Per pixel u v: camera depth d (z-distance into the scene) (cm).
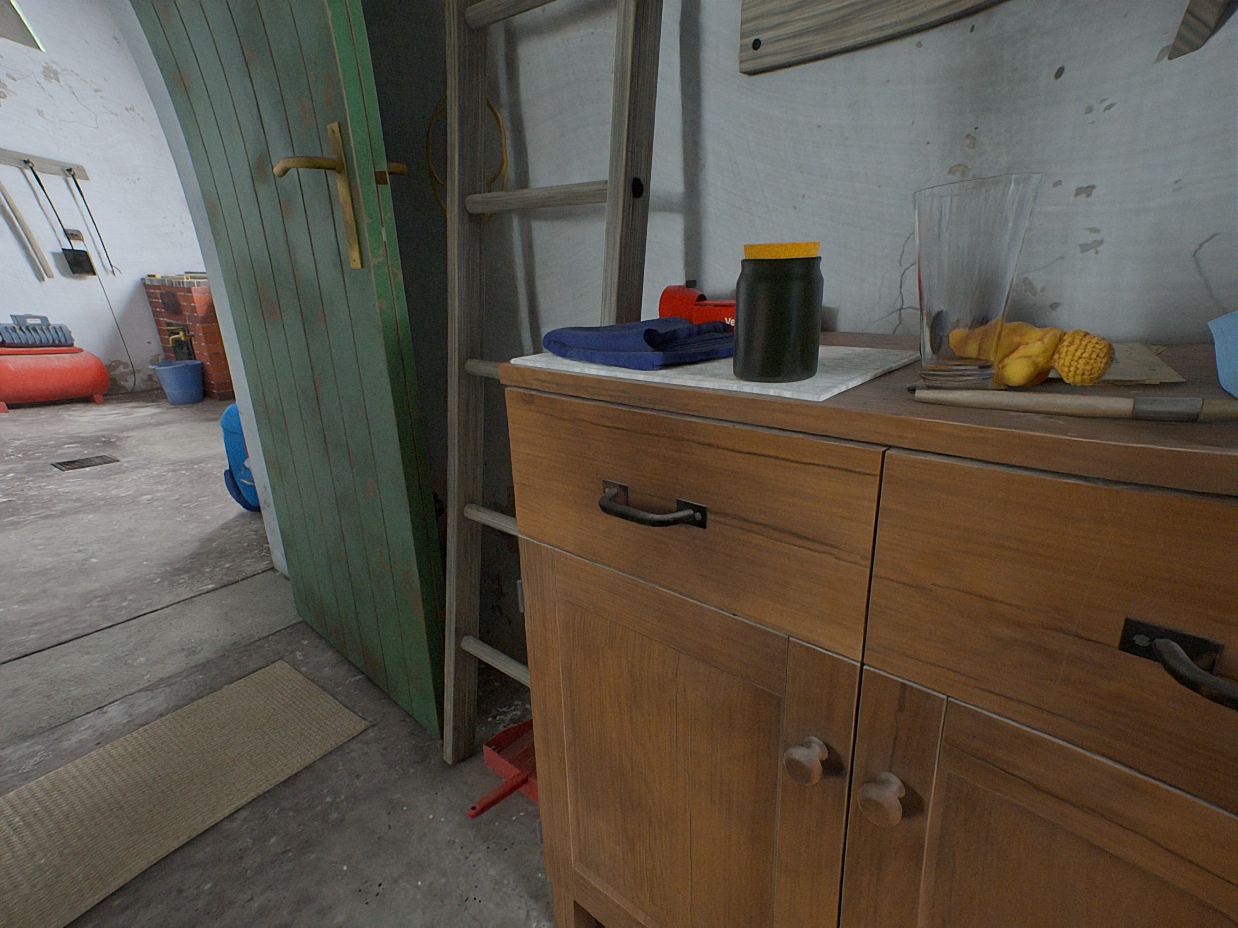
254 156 125.0
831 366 60.4
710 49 88.0
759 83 85.0
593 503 66.3
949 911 52.8
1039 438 39.9
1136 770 41.6
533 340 125.4
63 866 118.3
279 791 127.6
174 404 463.1
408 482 117.4
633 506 62.7
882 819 49.7
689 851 71.2
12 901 115.1
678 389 56.3
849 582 49.9
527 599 78.4
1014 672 43.9
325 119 102.9
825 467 48.6
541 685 81.3
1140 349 61.9
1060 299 70.6
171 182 504.7
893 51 74.7
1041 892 47.4
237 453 251.9
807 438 49.0
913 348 71.2
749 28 82.0
